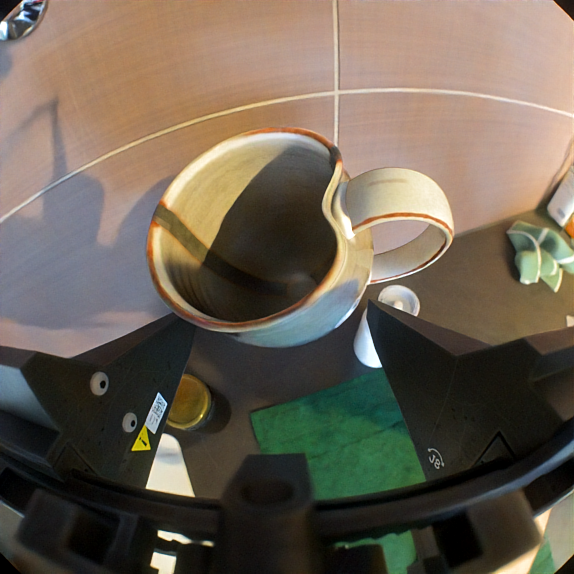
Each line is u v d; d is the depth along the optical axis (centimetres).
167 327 8.6
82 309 28.0
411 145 24.4
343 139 22.1
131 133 15.7
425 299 36.1
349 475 24.4
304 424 28.2
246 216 15.1
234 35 12.5
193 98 15.4
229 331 7.5
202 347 35.1
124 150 16.5
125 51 10.8
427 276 38.2
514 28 12.5
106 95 12.6
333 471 24.8
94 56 10.1
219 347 35.0
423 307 35.4
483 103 20.9
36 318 25.6
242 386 31.8
